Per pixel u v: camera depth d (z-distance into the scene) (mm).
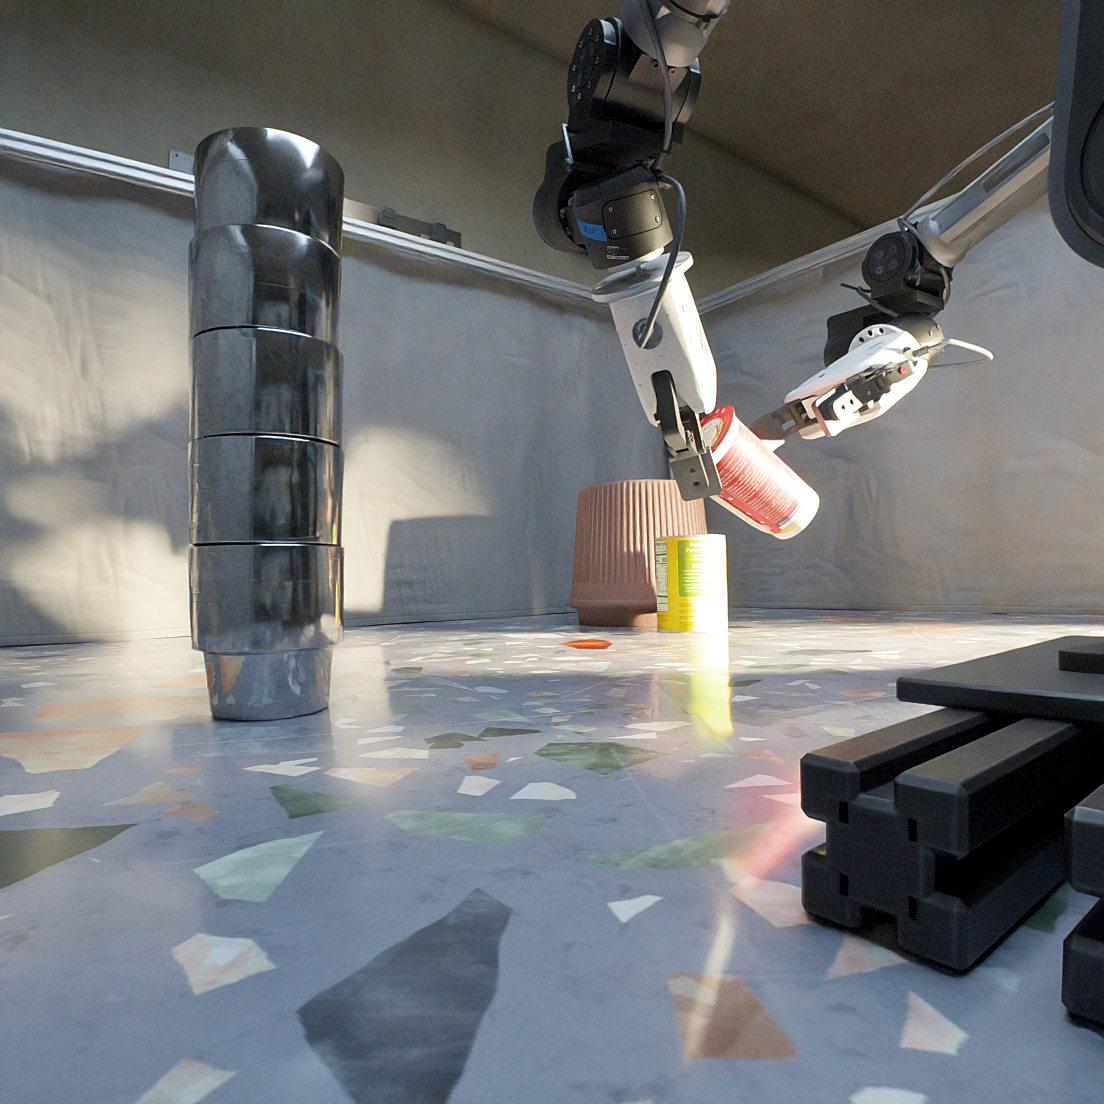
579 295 1151
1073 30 161
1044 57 1698
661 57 392
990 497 878
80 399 749
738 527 1199
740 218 2171
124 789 207
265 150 309
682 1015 96
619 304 463
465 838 167
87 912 127
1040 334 823
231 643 302
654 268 483
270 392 306
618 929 121
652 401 491
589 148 458
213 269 306
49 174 735
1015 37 1633
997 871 111
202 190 314
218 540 303
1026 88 1823
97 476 752
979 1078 80
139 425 777
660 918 125
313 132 1345
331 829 173
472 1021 96
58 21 1076
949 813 102
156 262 795
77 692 394
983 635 604
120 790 206
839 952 111
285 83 1312
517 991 103
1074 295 793
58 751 253
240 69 1260
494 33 1620
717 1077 83
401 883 142
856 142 2104
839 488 1056
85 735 281
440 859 154
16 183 714
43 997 99
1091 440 783
